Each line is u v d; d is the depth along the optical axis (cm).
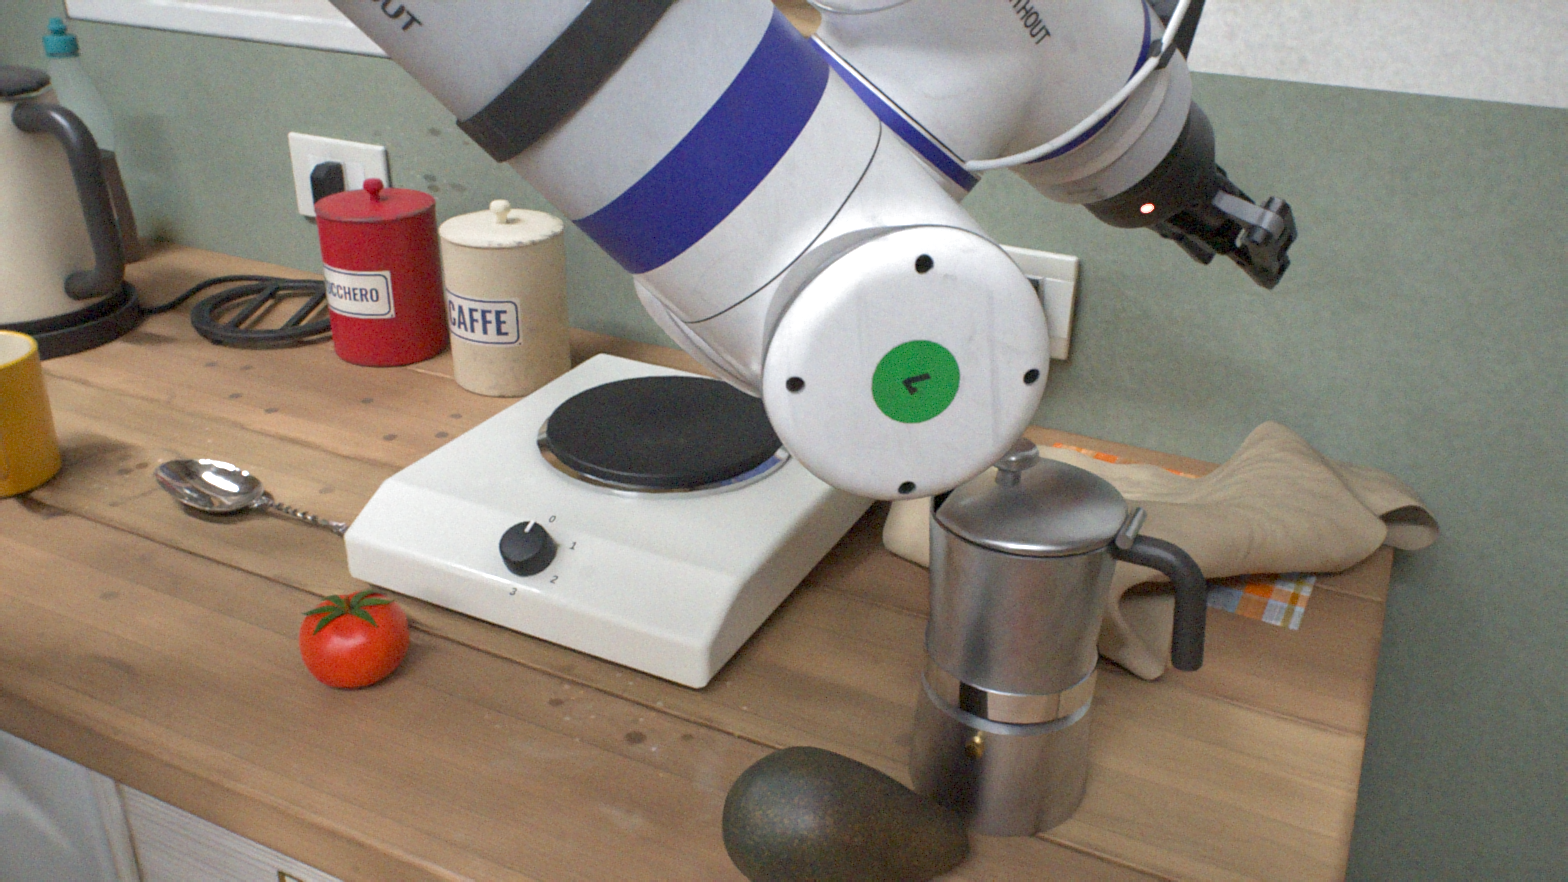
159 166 137.2
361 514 79.2
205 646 74.7
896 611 79.5
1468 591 94.3
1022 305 43.0
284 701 70.4
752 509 78.1
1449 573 94.4
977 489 58.8
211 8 125.6
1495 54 80.7
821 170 41.4
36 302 110.1
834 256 41.9
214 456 95.9
